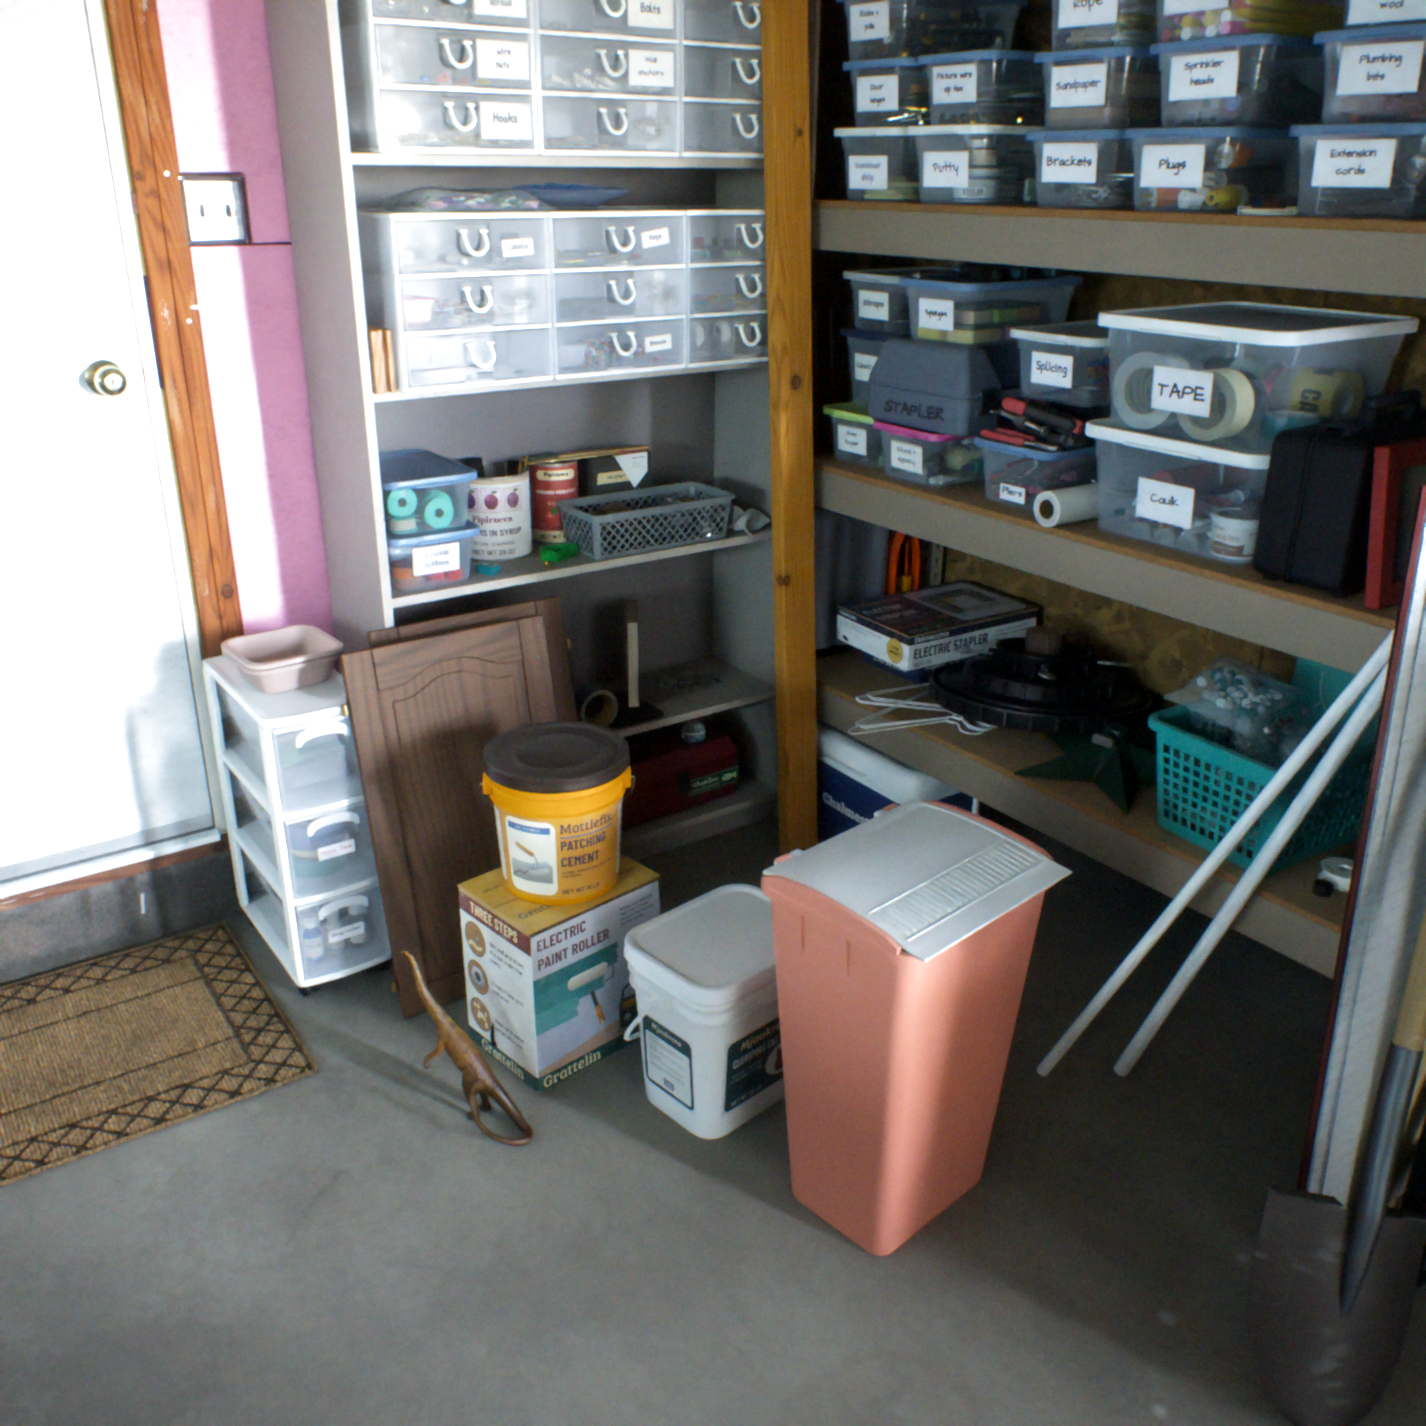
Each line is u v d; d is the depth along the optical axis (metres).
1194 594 2.140
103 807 2.586
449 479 2.472
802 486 2.802
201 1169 2.114
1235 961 2.697
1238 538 2.133
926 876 1.824
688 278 2.578
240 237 2.401
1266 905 2.157
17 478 2.312
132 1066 2.344
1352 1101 1.872
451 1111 2.249
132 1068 2.336
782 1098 2.282
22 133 2.153
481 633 2.466
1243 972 2.661
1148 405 2.259
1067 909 2.882
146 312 2.346
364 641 2.599
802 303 2.682
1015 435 2.479
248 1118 2.228
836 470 2.807
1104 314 2.181
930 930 1.715
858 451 2.819
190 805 2.689
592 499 2.850
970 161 2.395
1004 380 2.591
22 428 2.291
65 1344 1.798
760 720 3.245
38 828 2.526
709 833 3.178
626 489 2.918
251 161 2.368
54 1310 1.852
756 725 3.264
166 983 2.582
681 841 3.133
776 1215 2.031
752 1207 2.046
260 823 2.539
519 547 2.738
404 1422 1.691
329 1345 1.801
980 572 3.194
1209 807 2.242
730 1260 1.946
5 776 2.460
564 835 2.188
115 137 2.232
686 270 2.573
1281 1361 1.684
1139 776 2.523
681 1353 1.793
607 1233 1.994
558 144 2.488
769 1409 1.713
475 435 2.780
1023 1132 2.211
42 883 2.541
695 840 3.158
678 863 3.058
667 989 2.112
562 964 2.239
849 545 3.070
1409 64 1.742
